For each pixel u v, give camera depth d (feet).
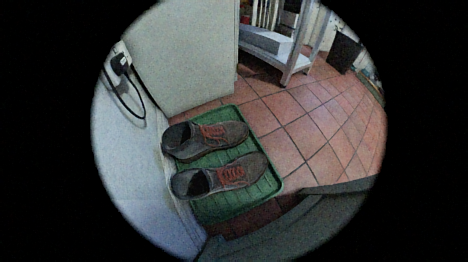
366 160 1.301
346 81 2.841
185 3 0.538
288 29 3.615
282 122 1.726
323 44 4.032
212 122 1.673
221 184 0.847
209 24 0.855
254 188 1.218
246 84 2.155
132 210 0.322
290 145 1.529
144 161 0.723
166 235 0.423
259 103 1.908
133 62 0.726
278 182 1.239
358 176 1.162
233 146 1.440
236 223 0.986
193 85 1.468
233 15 0.850
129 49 0.589
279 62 1.900
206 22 0.820
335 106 2.018
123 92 0.635
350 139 1.575
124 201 0.306
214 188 0.749
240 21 4.749
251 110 1.824
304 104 1.958
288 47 1.965
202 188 1.083
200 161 1.370
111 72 0.371
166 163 1.085
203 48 1.085
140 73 0.879
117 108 0.530
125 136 0.572
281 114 1.806
